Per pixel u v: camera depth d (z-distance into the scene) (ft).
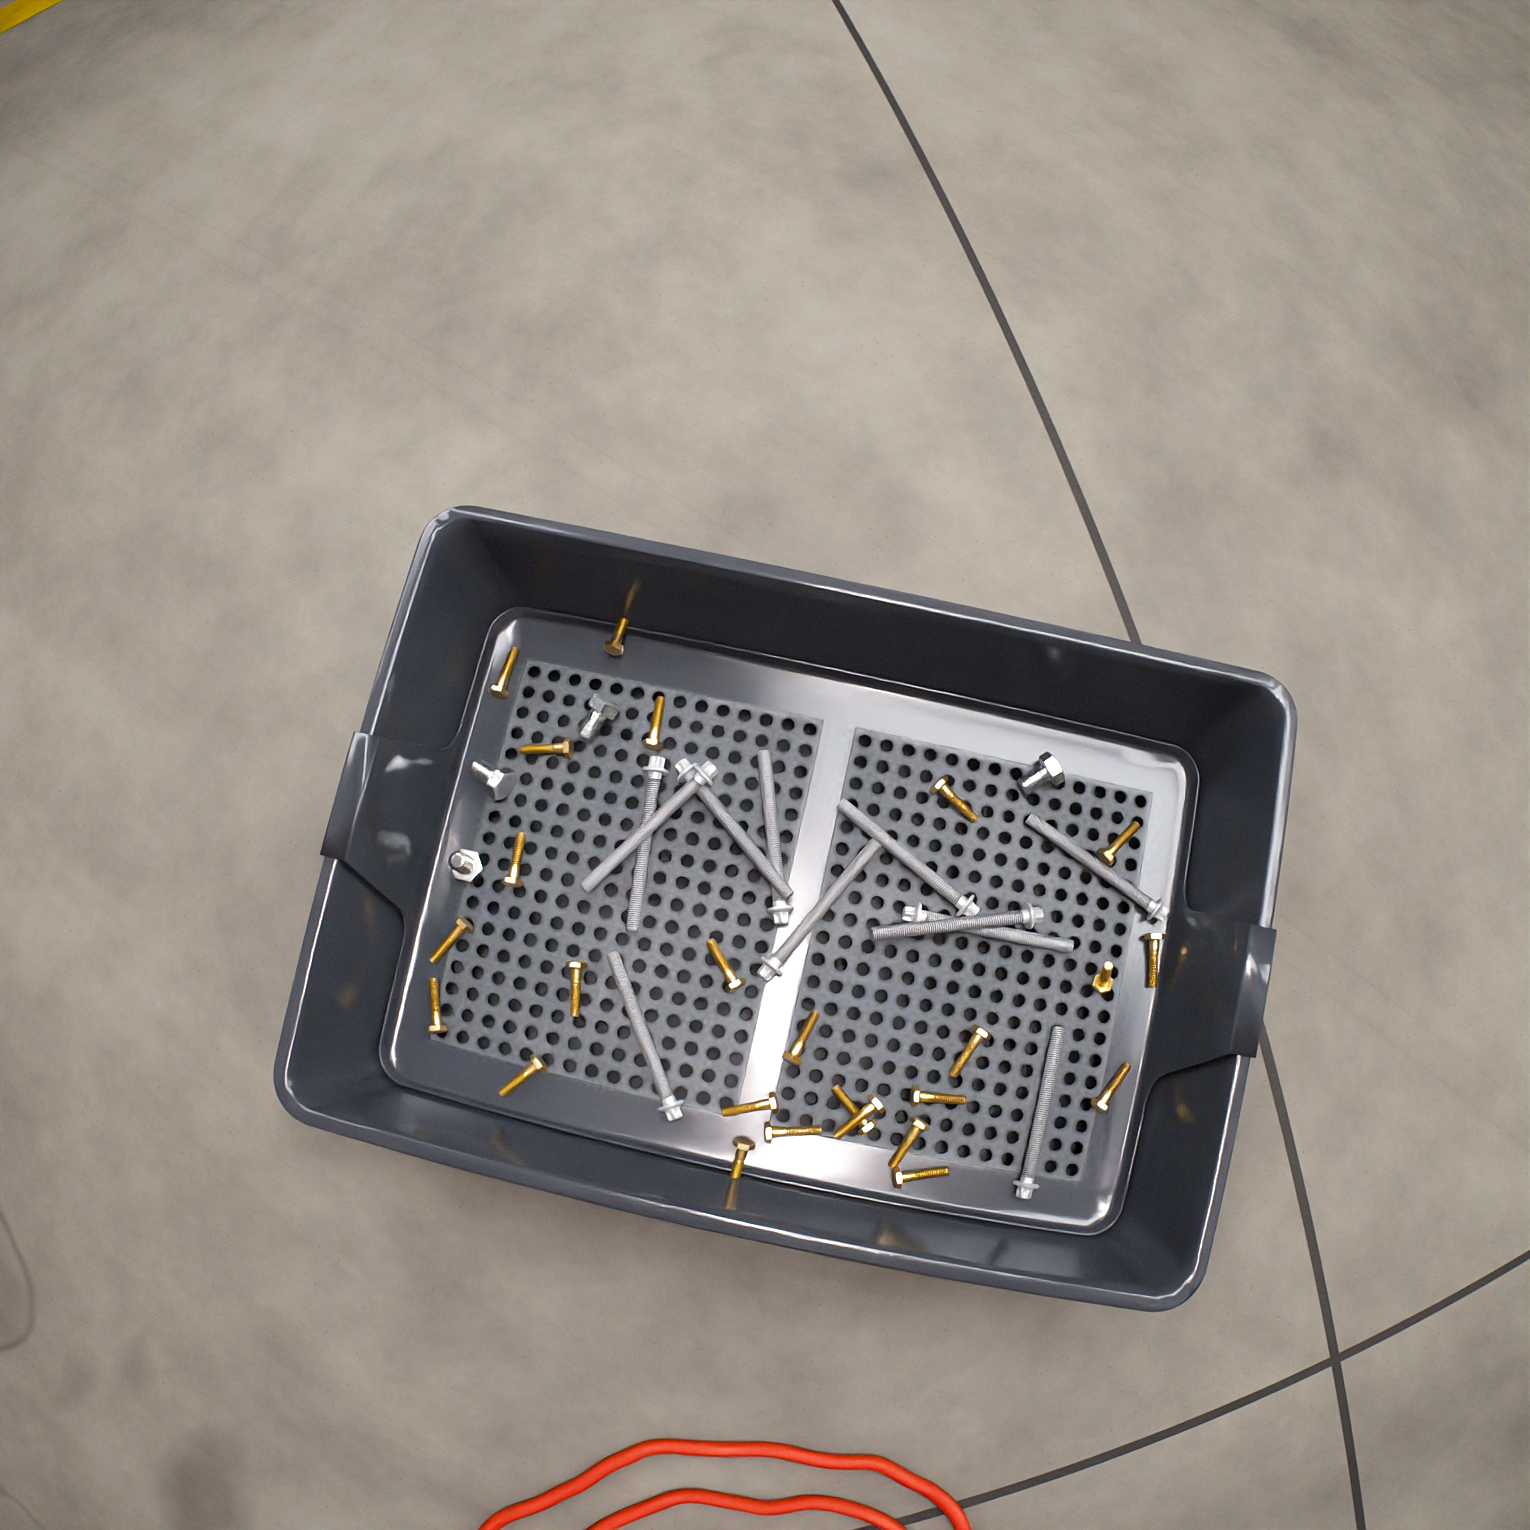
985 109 2.701
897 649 2.133
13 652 2.380
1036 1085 2.111
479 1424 2.025
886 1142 2.090
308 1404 2.024
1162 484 2.447
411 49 2.788
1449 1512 1.928
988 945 2.226
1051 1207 2.059
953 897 2.150
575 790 2.234
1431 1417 1.990
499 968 2.160
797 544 2.412
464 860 2.117
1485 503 2.454
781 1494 1.997
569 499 2.438
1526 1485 1.928
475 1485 1.994
